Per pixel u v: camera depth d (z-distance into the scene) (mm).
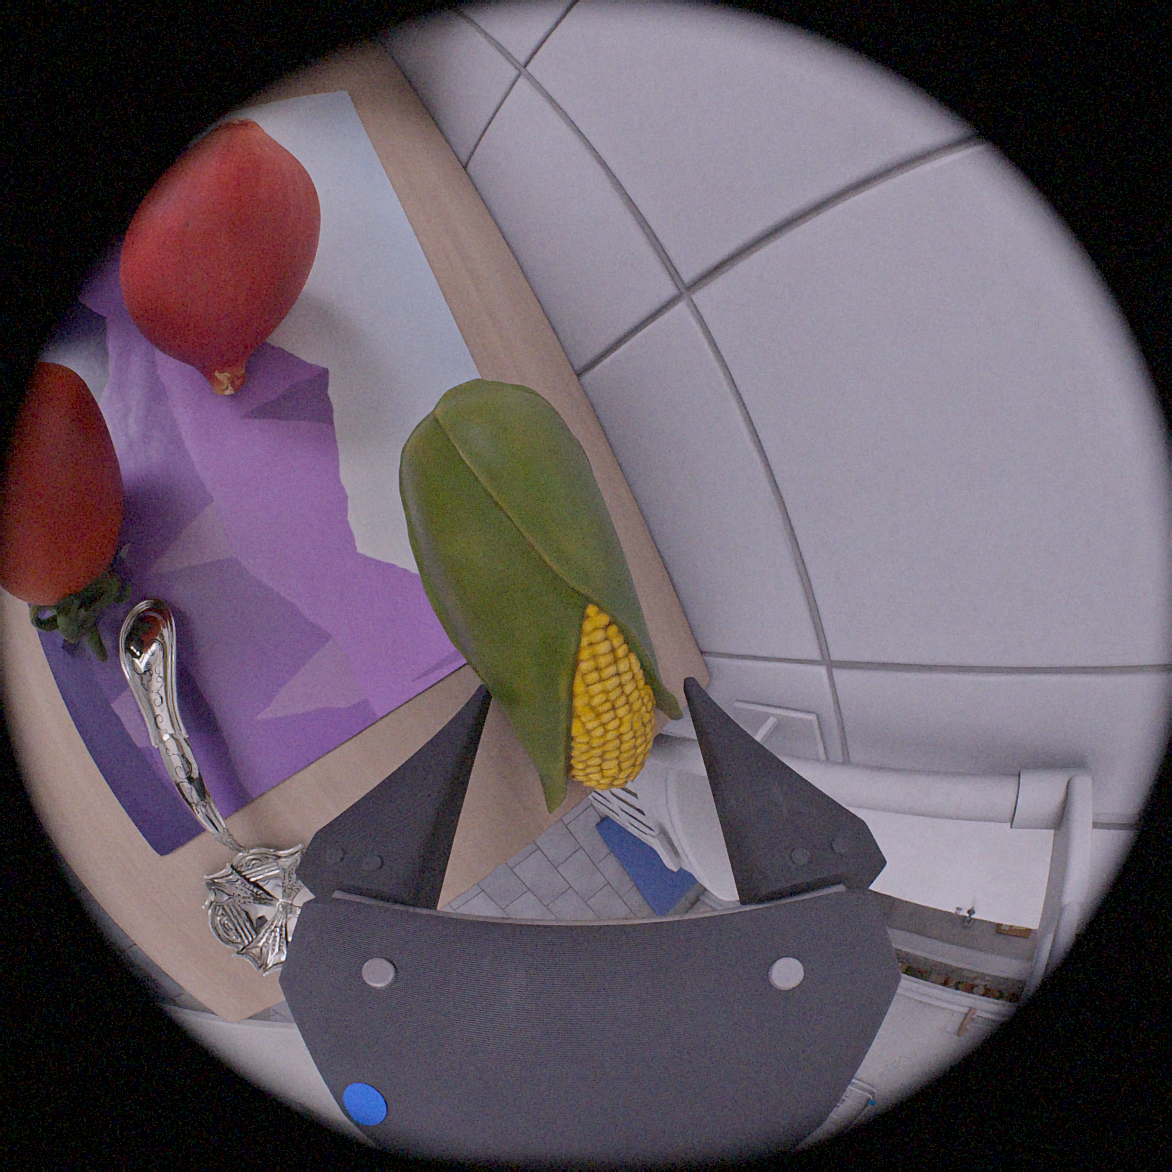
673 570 205
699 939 51
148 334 61
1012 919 875
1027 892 826
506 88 103
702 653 221
